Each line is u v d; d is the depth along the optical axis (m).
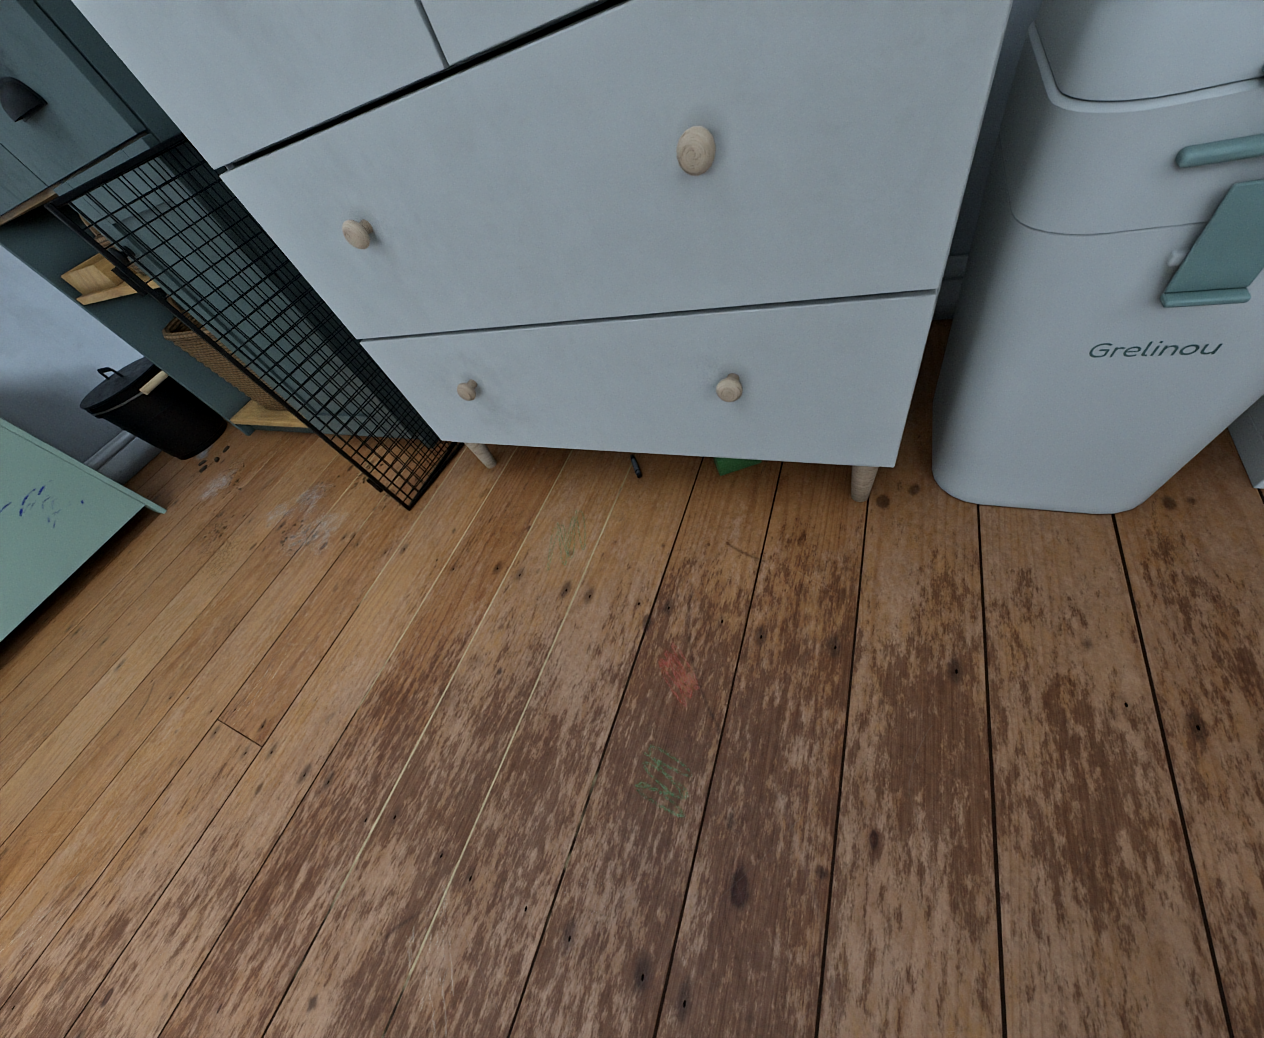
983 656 0.553
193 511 1.376
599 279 0.524
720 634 0.666
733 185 0.403
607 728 0.637
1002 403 0.523
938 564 0.632
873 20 0.299
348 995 0.547
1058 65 0.361
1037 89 0.390
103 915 0.702
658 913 0.504
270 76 0.464
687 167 0.377
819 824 0.507
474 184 0.483
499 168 0.461
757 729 0.580
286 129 0.506
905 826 0.485
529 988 0.500
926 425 0.769
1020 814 0.464
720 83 0.350
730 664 0.637
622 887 0.528
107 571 1.321
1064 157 0.355
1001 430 0.549
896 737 0.532
